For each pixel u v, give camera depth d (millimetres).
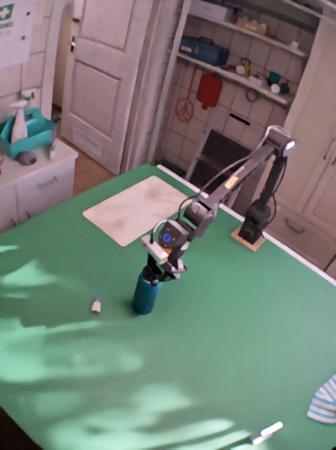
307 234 2072
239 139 2590
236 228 1575
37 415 787
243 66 2100
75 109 3077
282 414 924
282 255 1501
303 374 1053
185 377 987
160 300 1191
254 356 1085
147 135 2829
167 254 1003
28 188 1563
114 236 1370
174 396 931
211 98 2537
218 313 1197
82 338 1016
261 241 1528
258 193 2174
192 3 2020
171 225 946
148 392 927
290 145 1085
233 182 1026
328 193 1870
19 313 1024
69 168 1726
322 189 1878
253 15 2038
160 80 2522
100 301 1110
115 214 1468
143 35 2247
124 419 846
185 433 843
